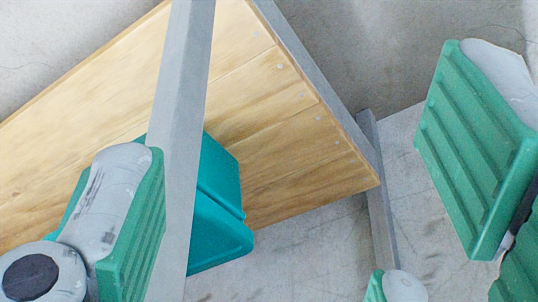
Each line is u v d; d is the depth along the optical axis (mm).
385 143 1058
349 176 924
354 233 995
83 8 869
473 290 801
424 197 938
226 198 791
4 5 862
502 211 63
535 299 52
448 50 78
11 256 67
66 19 888
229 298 1120
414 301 104
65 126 812
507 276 57
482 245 66
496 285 59
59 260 67
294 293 1015
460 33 910
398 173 1000
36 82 1012
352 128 889
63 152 868
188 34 461
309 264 1027
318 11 871
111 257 70
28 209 1021
